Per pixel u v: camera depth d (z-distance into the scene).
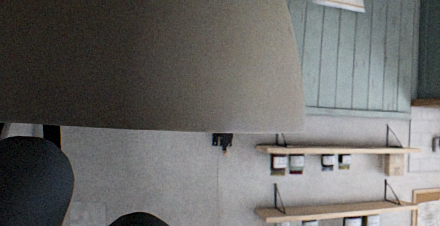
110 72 0.099
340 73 2.039
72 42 0.094
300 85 0.183
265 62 0.148
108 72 0.099
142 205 1.440
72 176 0.082
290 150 1.682
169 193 1.517
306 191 1.913
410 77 2.307
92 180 1.315
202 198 1.606
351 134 2.076
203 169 1.617
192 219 1.571
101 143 1.347
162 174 1.503
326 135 1.990
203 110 0.120
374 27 2.169
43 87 0.088
